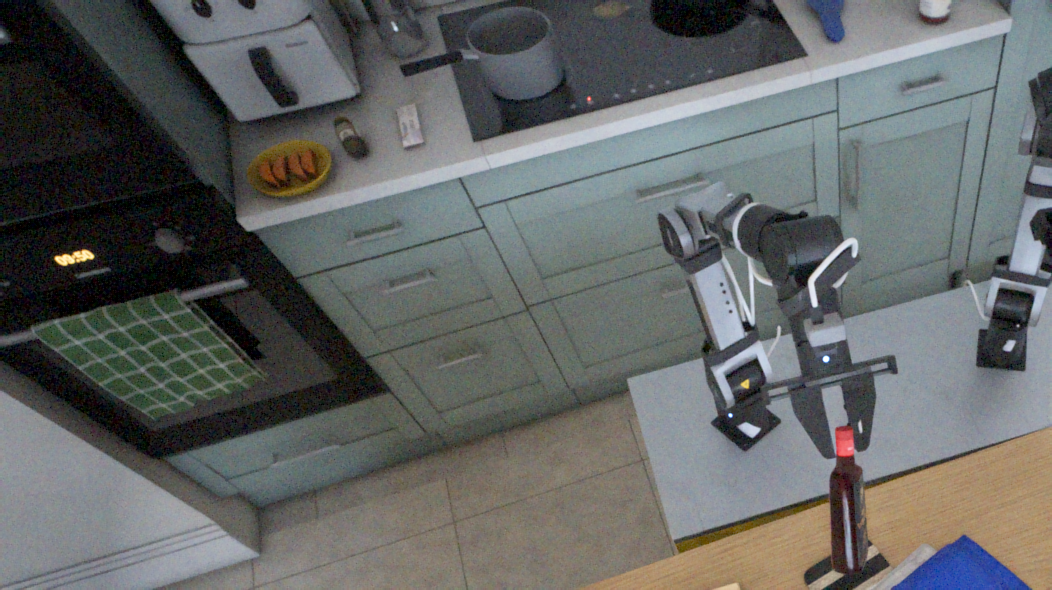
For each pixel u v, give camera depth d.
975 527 1.171
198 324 1.620
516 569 2.195
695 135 1.741
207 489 2.111
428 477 2.343
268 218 1.548
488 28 1.661
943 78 1.841
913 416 1.311
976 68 1.850
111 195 1.425
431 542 2.243
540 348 2.107
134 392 1.703
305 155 1.574
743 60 1.704
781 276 0.766
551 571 2.188
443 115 1.656
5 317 1.543
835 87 1.762
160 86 1.442
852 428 0.834
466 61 1.593
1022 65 1.888
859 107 1.828
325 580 2.199
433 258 1.767
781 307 0.779
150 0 1.433
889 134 1.921
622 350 2.231
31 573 2.024
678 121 1.699
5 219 1.404
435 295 1.857
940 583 1.094
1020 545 1.156
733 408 1.224
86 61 1.259
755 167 1.873
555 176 1.705
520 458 2.363
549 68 1.642
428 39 1.780
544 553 2.214
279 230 1.595
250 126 1.656
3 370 1.612
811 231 0.750
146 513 1.983
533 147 1.613
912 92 1.803
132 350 1.624
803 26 1.760
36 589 2.059
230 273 1.614
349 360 1.894
